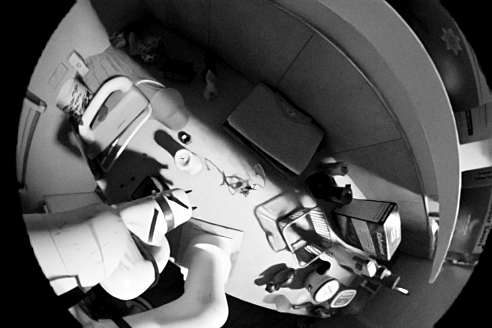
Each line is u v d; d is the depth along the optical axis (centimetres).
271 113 39.0
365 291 63.9
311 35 21.4
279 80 38.9
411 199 32.2
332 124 39.2
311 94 35.7
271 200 45.0
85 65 20.0
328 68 25.8
